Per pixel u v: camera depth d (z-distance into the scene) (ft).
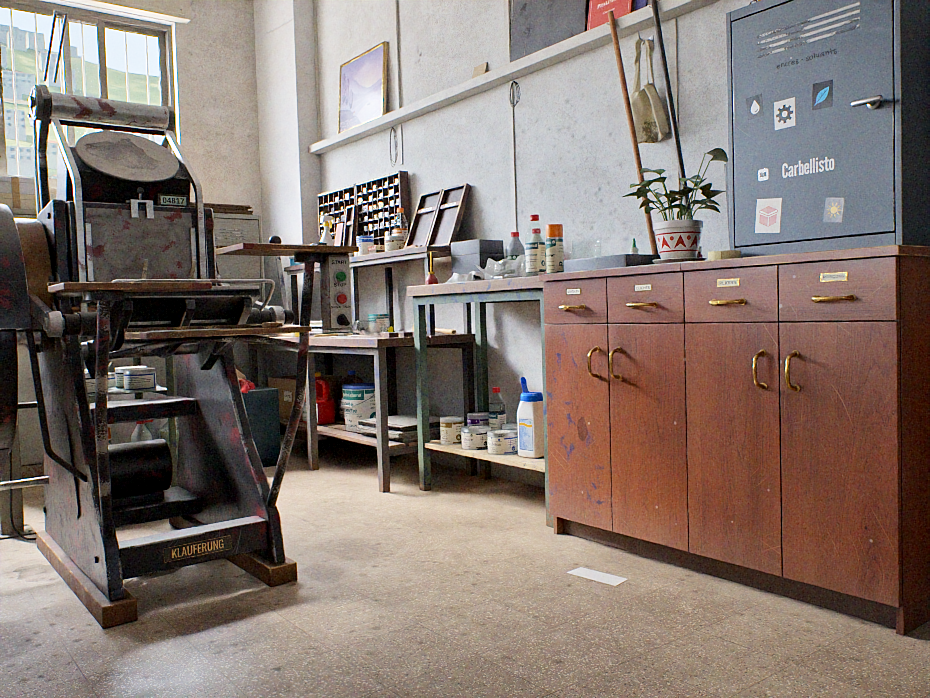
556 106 11.160
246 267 16.076
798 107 6.951
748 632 6.374
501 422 11.544
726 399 7.308
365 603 7.279
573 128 10.919
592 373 8.494
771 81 7.142
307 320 7.459
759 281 6.981
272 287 7.641
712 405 7.432
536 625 6.649
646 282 7.982
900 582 6.178
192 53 17.184
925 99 6.527
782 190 7.109
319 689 5.627
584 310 8.684
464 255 11.876
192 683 5.781
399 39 14.224
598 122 10.550
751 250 7.385
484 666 5.910
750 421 7.121
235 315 7.853
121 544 7.228
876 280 6.179
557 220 11.257
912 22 6.367
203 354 8.588
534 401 10.250
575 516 8.954
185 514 9.422
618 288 8.280
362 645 6.355
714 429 7.428
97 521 7.160
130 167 8.570
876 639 6.168
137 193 8.793
